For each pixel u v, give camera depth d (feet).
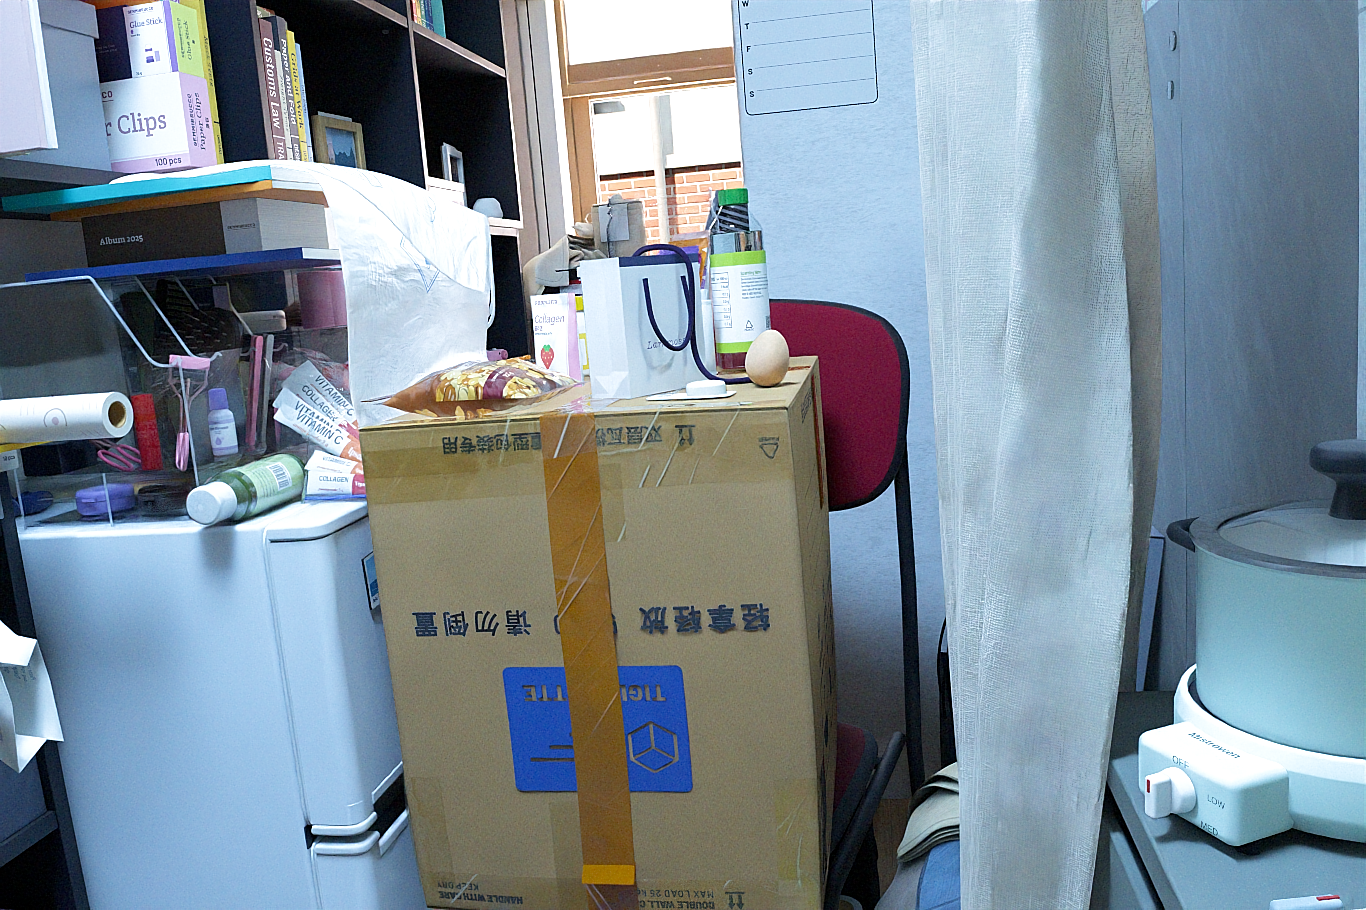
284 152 5.095
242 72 4.719
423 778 3.400
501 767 3.348
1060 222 1.958
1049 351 1.968
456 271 3.778
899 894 3.738
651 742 3.243
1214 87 3.594
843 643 6.931
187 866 3.420
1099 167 2.015
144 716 3.351
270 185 3.168
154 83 3.769
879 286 6.519
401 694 3.367
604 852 3.333
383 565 3.306
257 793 3.327
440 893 3.477
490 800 3.373
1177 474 4.334
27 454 3.371
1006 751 2.126
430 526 3.253
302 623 3.199
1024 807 2.139
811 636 3.212
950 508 2.583
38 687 2.775
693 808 3.258
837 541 6.826
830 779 3.739
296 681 3.236
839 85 6.358
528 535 3.198
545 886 3.394
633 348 3.430
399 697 3.371
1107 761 2.013
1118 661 1.987
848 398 4.798
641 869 3.326
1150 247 2.608
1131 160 2.605
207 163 3.895
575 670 3.241
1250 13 3.212
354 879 3.322
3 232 4.391
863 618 6.881
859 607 6.873
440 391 3.303
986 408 2.276
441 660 3.321
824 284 6.572
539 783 3.331
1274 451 3.243
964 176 2.227
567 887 3.381
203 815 3.376
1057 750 2.066
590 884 3.361
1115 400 2.003
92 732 3.396
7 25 3.078
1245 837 1.636
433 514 3.244
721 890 3.296
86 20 3.689
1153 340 2.640
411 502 3.251
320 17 5.933
